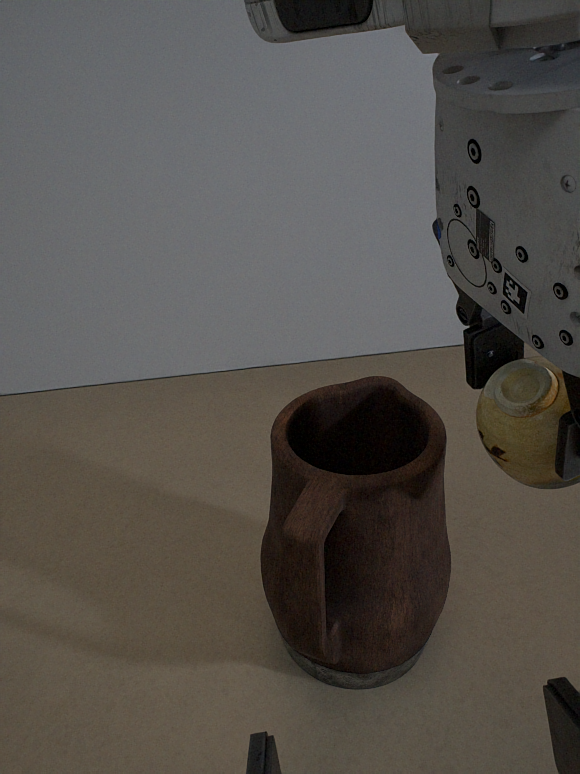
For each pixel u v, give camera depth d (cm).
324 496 30.6
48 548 52.1
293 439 38.4
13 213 68.7
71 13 61.1
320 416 39.9
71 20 61.4
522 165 17.7
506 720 37.1
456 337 88.1
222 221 73.7
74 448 66.5
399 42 68.4
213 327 79.9
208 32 64.3
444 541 37.2
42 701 39.1
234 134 69.4
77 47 62.6
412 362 83.9
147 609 45.7
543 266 19.2
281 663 41.2
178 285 76.3
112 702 38.9
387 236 78.8
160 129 67.7
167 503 57.3
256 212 74.0
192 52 64.8
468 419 69.6
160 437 68.0
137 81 65.1
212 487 59.3
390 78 70.0
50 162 67.0
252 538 52.5
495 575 47.8
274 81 67.7
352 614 34.5
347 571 34.0
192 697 39.1
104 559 50.7
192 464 63.0
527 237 19.2
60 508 57.0
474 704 38.1
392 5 15.5
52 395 78.1
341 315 82.8
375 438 41.8
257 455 64.2
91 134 66.5
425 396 74.9
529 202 18.2
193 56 65.0
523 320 22.0
